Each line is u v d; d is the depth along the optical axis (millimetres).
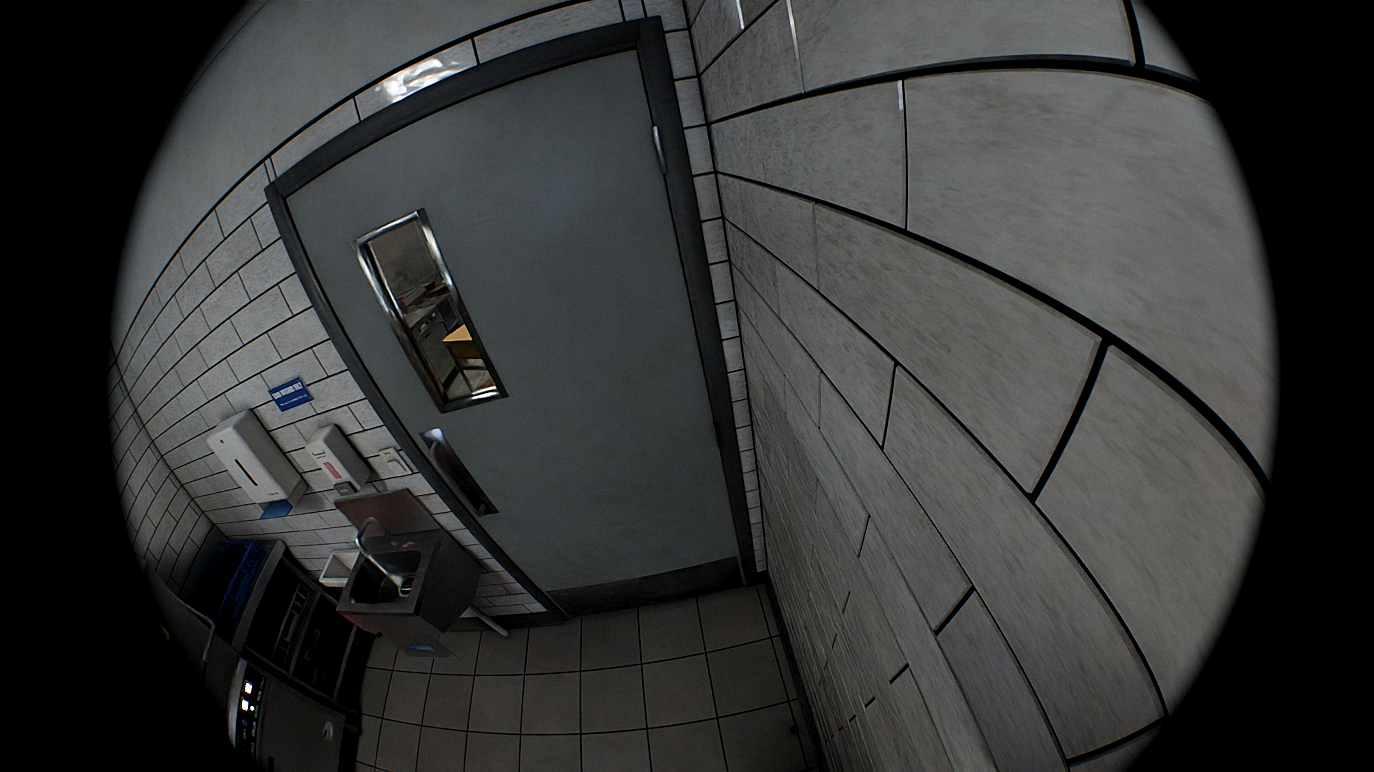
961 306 195
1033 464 158
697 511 1366
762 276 635
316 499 1098
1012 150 125
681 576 1607
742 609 1656
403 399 948
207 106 350
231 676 566
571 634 1660
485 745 1183
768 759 1083
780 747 1115
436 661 1540
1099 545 113
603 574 1524
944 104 154
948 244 192
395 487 1114
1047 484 148
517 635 1671
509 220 763
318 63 459
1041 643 146
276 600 1249
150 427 731
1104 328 106
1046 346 139
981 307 179
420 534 1215
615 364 996
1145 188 69
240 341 732
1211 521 54
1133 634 83
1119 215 85
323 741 843
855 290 326
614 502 1279
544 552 1392
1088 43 63
